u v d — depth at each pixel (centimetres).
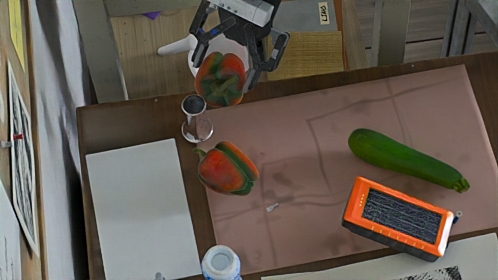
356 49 266.8
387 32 227.0
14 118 147.6
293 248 201.6
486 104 213.0
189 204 206.1
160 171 208.1
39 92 190.3
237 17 188.5
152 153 209.8
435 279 197.9
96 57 221.6
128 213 204.7
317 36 266.2
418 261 199.5
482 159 207.8
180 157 210.3
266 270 200.0
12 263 133.6
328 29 267.3
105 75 226.8
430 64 217.2
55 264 181.3
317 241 202.0
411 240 196.2
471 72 216.1
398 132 210.8
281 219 204.0
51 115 201.8
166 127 213.1
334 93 215.0
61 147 209.9
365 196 198.1
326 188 206.3
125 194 206.3
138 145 210.6
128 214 204.6
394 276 198.4
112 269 200.1
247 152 210.1
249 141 211.1
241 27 188.7
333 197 205.5
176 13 272.9
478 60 217.2
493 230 201.9
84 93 268.1
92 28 214.2
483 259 199.2
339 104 213.9
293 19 268.9
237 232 203.2
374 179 206.8
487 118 211.7
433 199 204.8
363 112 213.0
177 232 202.8
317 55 263.9
